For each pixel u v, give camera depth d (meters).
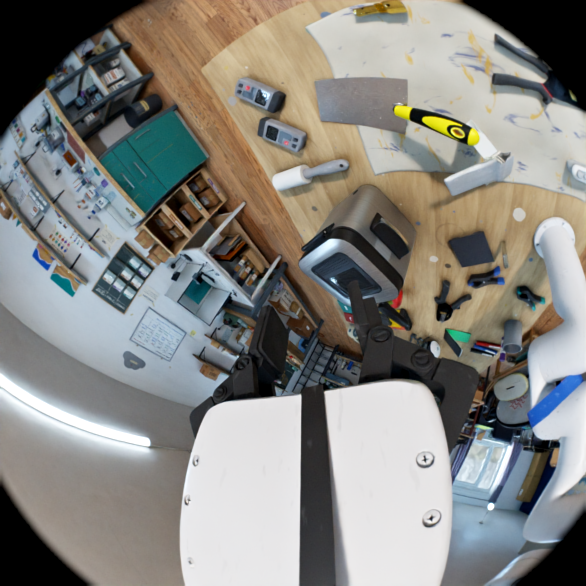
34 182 0.440
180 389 2.496
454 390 0.064
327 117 0.320
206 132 1.292
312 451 0.053
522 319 0.454
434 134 0.249
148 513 0.540
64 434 0.521
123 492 0.553
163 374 2.257
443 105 0.187
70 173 0.787
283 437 0.062
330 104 0.288
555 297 0.186
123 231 1.540
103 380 1.472
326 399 0.070
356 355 4.998
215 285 2.446
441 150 0.270
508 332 0.485
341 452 0.052
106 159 0.809
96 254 1.359
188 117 1.156
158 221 1.655
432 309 0.720
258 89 0.280
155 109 0.995
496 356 0.699
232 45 0.179
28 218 0.573
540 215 0.212
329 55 0.184
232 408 0.081
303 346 4.755
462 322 0.674
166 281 2.101
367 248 0.381
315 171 0.439
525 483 1.532
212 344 2.662
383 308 0.505
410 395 0.059
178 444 1.495
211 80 0.279
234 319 2.721
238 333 3.138
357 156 0.384
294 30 0.138
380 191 0.433
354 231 0.375
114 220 1.422
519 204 0.238
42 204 0.644
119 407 1.321
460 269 0.493
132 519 0.423
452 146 0.248
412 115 0.196
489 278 0.427
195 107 1.046
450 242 0.431
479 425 2.629
